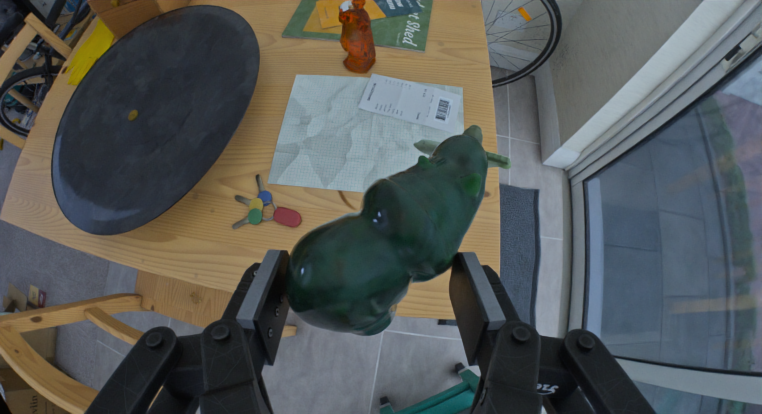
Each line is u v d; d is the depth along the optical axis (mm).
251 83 426
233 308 82
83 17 1030
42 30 508
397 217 84
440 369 1012
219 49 469
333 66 522
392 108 492
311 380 983
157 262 398
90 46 554
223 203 434
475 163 105
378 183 94
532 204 1224
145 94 465
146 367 53
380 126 482
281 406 942
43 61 949
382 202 88
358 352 1026
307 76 513
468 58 539
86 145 410
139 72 477
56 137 393
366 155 464
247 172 451
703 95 537
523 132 1345
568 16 1082
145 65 481
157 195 367
